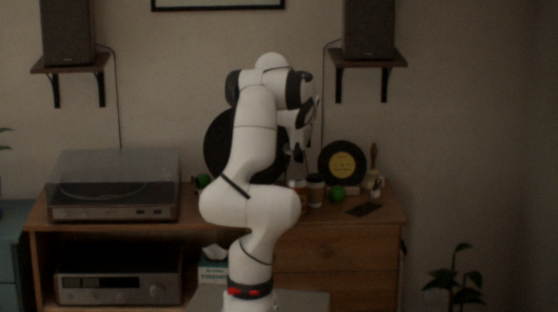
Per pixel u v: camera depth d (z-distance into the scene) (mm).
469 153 3304
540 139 3111
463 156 3308
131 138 3328
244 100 2323
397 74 3219
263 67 2479
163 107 3287
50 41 2996
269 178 3190
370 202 3086
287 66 2456
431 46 3181
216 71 3238
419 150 3307
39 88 3278
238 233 3402
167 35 3202
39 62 3110
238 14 3169
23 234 3199
